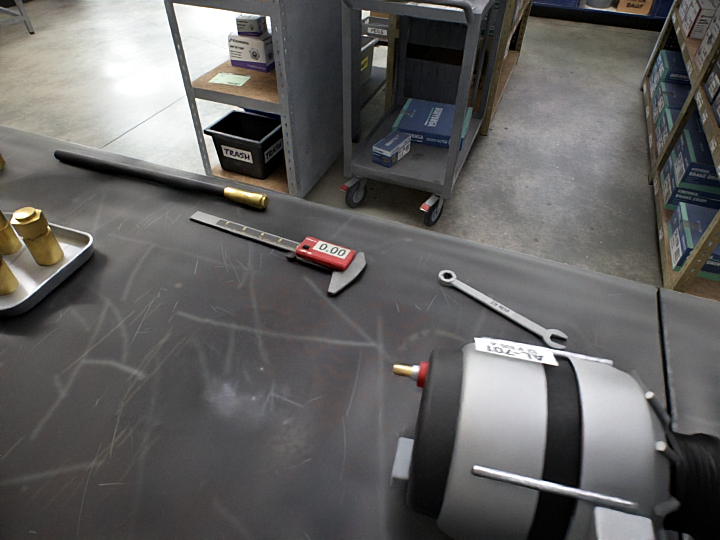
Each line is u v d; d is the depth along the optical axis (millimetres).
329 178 2319
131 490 357
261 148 1998
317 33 1822
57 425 394
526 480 256
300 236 579
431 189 1914
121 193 638
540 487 254
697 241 1707
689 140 2018
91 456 376
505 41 2322
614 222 2103
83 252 524
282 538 335
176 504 351
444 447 275
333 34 1954
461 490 267
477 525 268
